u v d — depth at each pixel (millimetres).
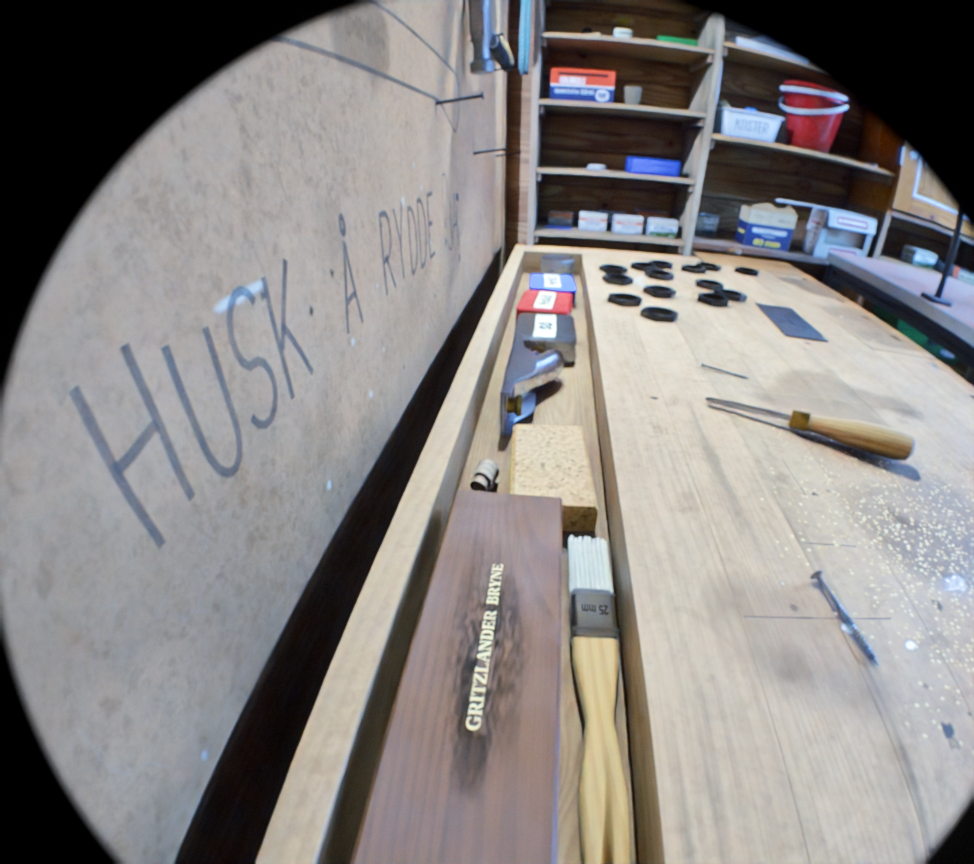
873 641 221
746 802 165
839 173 1576
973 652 213
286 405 210
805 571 259
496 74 697
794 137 1345
